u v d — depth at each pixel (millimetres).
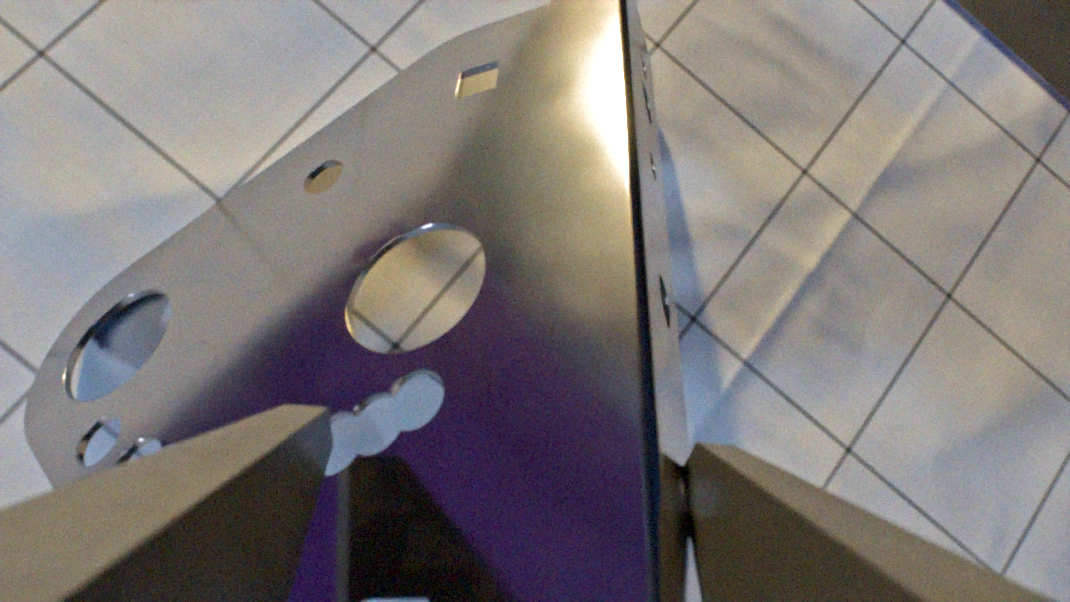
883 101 204
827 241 194
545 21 153
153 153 167
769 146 196
